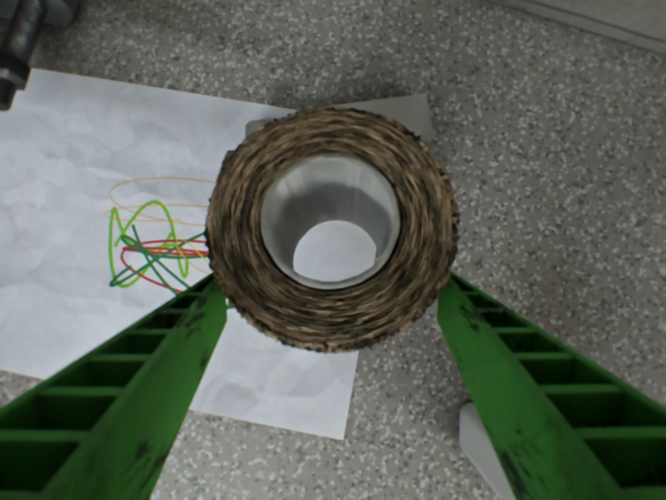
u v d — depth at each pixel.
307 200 0.174
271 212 0.145
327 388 0.300
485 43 0.332
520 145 0.320
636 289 0.305
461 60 0.330
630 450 0.073
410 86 0.328
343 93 0.329
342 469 0.292
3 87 0.290
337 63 0.332
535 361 0.098
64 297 0.312
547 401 0.081
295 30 0.337
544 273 0.307
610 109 0.323
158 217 0.318
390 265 0.135
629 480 0.074
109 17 0.342
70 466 0.065
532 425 0.084
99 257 0.315
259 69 0.333
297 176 0.148
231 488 0.292
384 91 0.328
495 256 0.310
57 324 0.309
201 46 0.336
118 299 0.311
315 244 0.313
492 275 0.308
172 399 0.105
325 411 0.298
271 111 0.328
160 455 0.097
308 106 0.328
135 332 0.110
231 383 0.301
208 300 0.136
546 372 0.098
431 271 0.135
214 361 0.304
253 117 0.327
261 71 0.332
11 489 0.074
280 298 0.134
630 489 0.061
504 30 0.333
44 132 0.329
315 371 0.301
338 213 0.200
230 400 0.300
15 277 0.315
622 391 0.085
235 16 0.339
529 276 0.307
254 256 0.137
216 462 0.295
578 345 0.300
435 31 0.334
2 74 0.290
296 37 0.336
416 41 0.333
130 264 0.314
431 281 0.134
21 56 0.300
